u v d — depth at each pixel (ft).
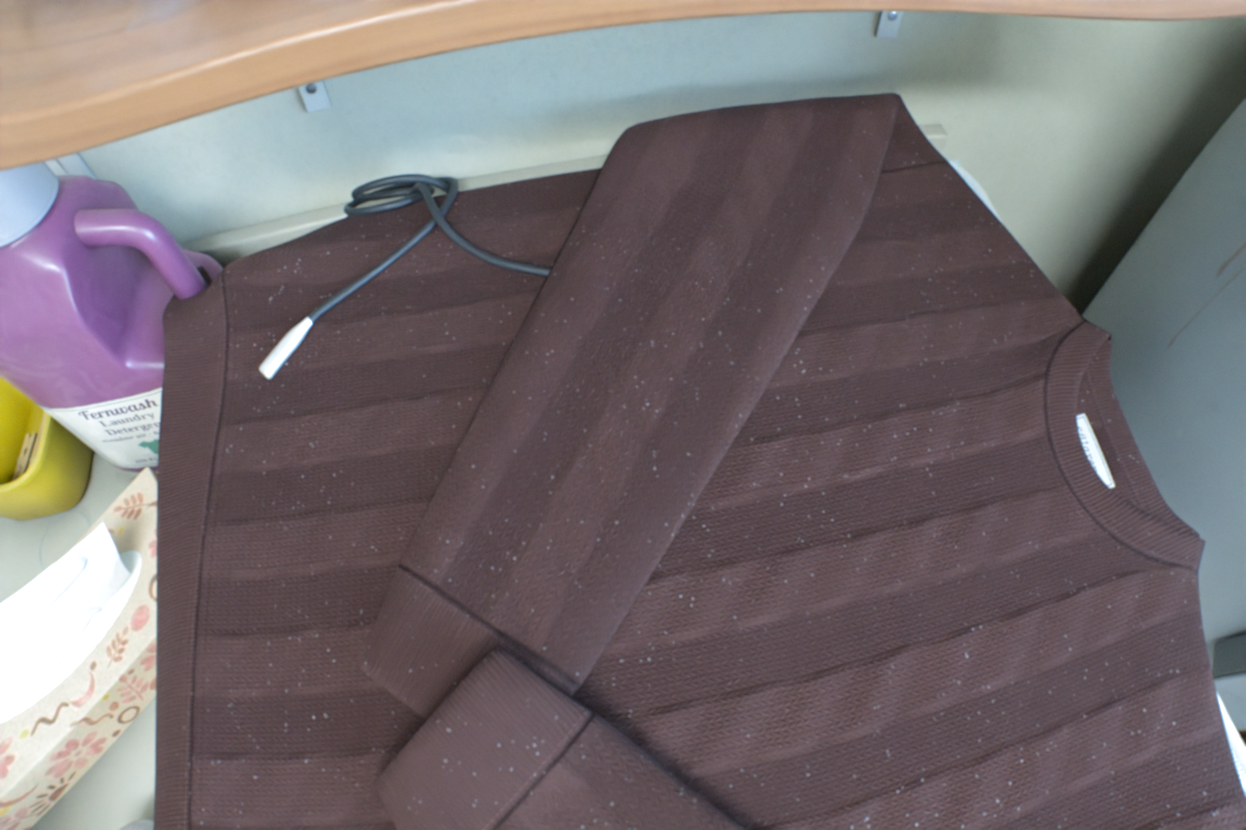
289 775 1.024
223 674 1.086
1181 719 1.035
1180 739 1.019
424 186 1.595
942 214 1.602
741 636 1.150
